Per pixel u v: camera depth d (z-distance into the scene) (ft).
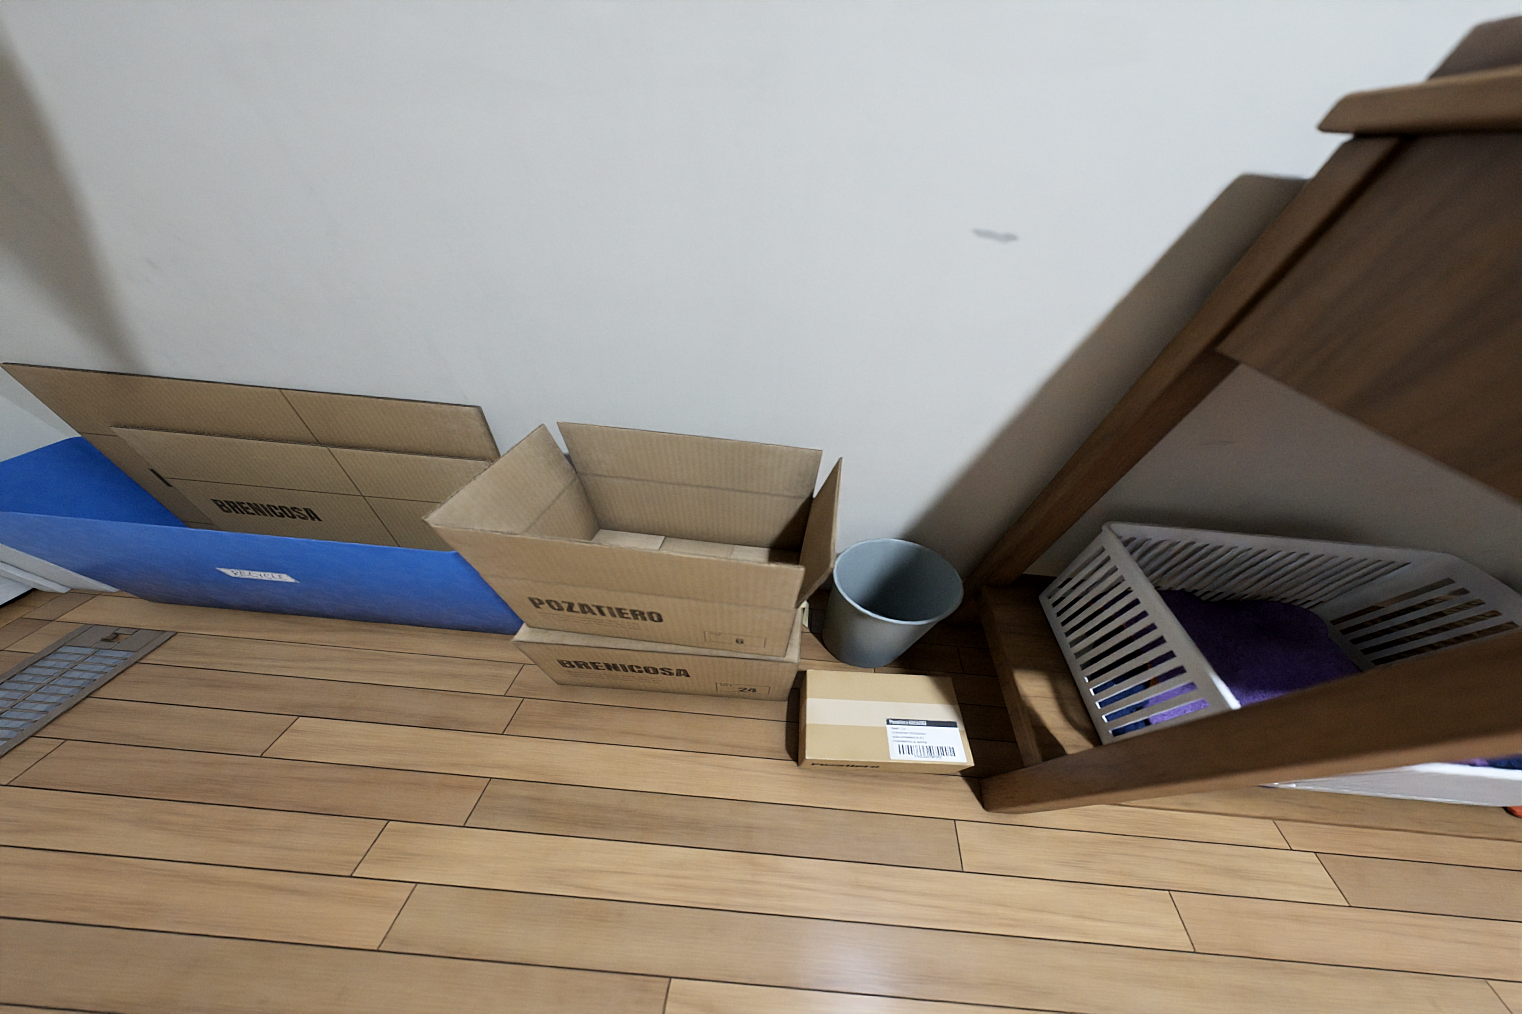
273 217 1.269
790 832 1.746
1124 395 1.425
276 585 2.005
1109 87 0.941
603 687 2.133
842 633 2.097
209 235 1.323
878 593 2.485
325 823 1.660
